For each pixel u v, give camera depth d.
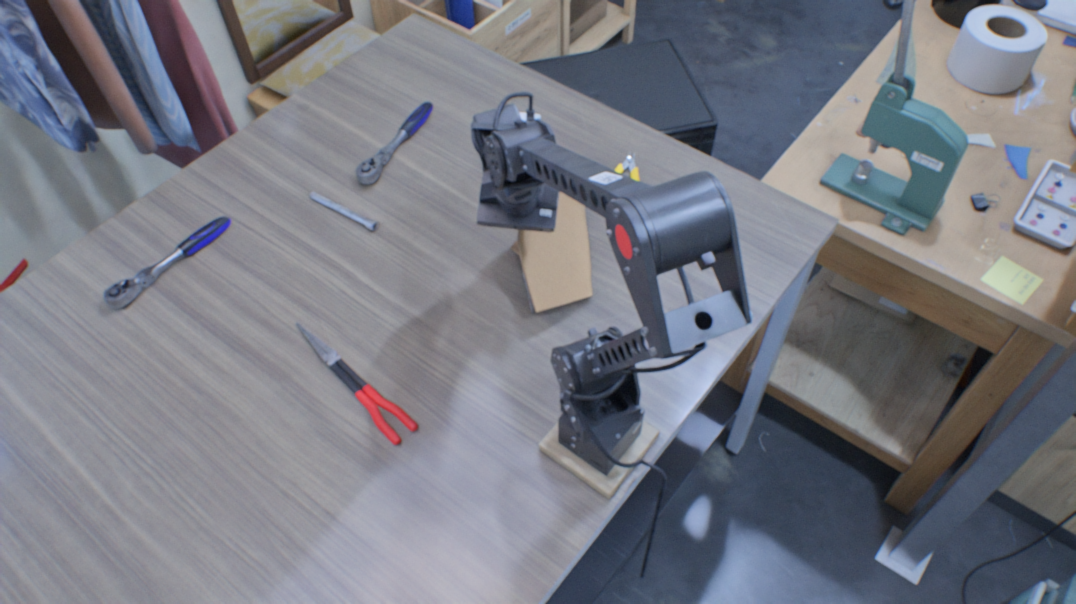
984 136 1.585
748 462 2.051
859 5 3.219
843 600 1.841
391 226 1.407
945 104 1.647
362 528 1.081
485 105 1.594
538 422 1.170
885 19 3.159
